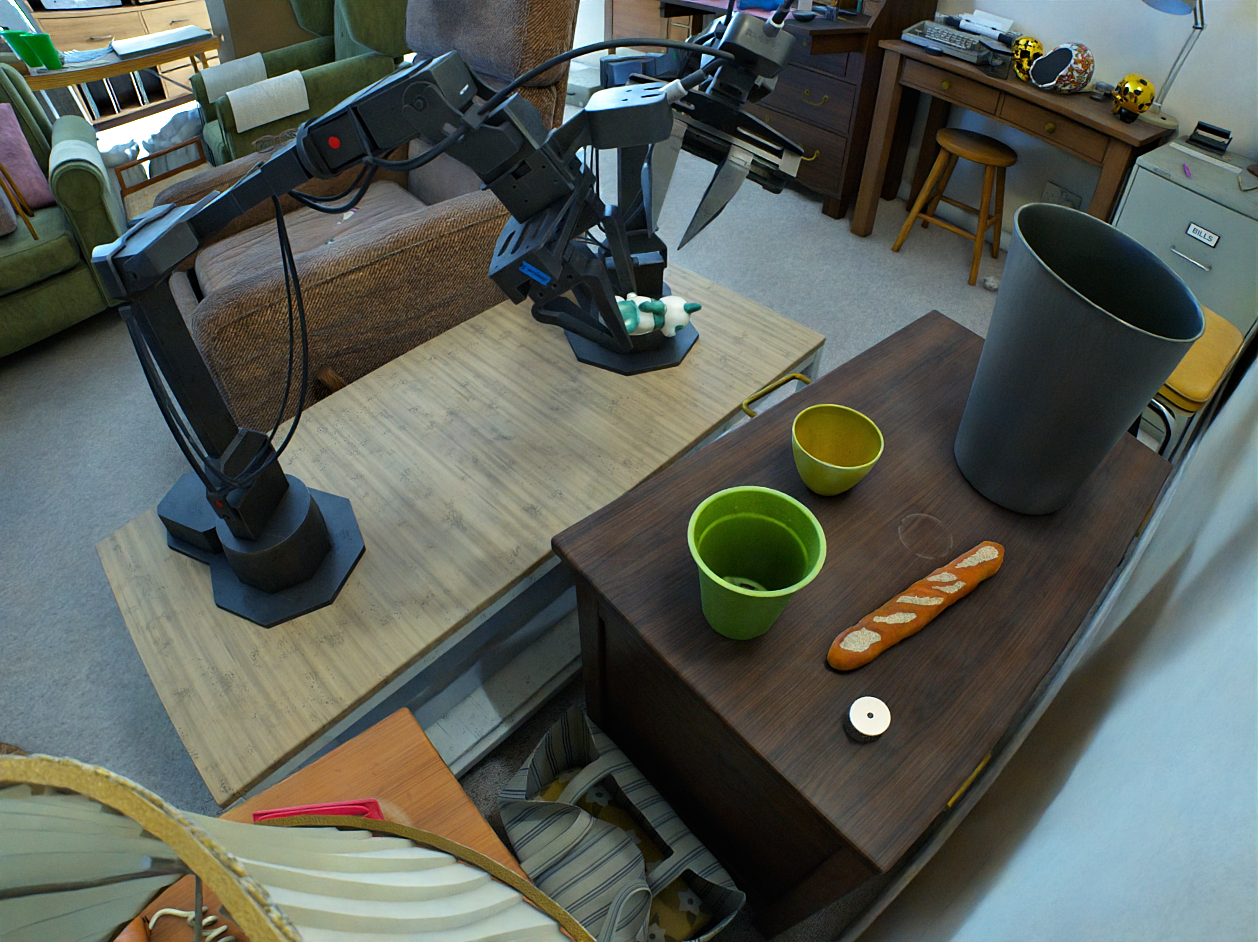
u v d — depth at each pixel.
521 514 0.858
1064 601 0.669
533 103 1.244
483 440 0.948
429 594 0.770
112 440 1.583
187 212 0.447
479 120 0.361
